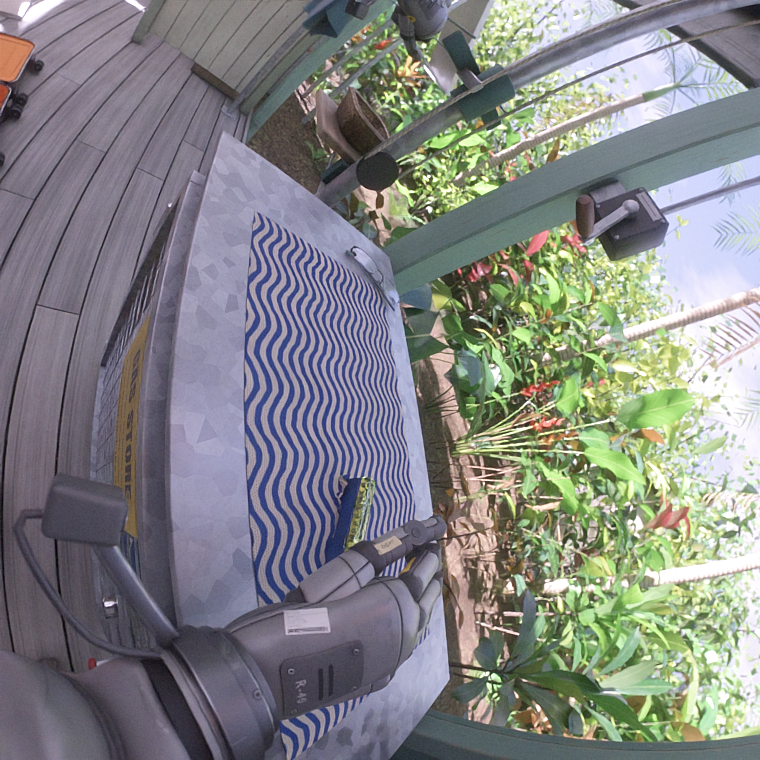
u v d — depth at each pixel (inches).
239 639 3.83
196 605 6.35
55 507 2.43
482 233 19.61
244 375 9.67
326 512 10.94
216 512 7.68
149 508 7.64
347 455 12.77
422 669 12.84
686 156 10.70
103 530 2.83
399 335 20.13
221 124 56.02
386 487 14.44
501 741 10.23
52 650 17.66
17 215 22.83
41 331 25.24
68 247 28.54
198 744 2.22
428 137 15.71
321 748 7.13
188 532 6.88
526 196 17.23
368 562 5.73
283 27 43.59
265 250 11.78
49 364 25.64
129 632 10.58
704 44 7.72
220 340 9.21
